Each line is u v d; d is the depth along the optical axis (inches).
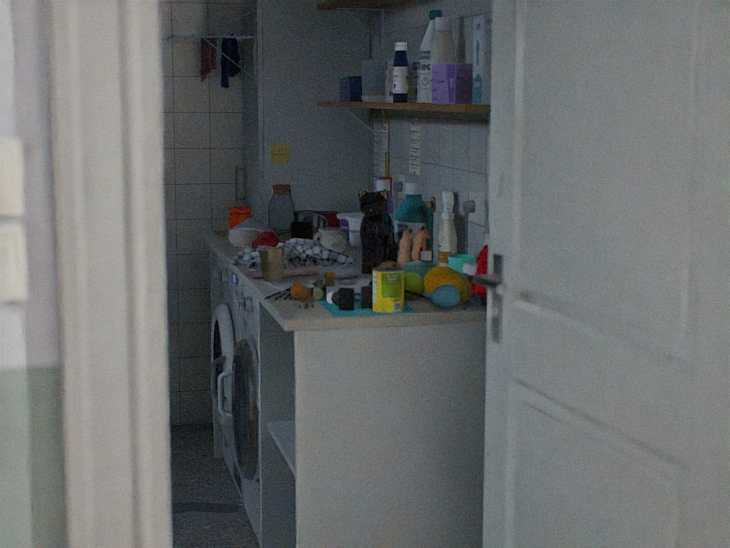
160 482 56.03
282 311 113.72
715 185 67.57
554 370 87.44
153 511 54.30
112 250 51.65
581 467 84.66
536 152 89.06
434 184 152.02
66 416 51.91
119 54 50.54
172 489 170.29
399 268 114.37
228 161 198.87
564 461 87.08
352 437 112.81
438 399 114.30
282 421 135.10
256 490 148.18
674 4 71.04
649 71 73.94
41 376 52.25
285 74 180.09
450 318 113.35
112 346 52.25
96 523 53.18
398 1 160.77
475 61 118.35
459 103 123.10
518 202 92.61
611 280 79.48
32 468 52.76
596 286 81.43
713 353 68.50
